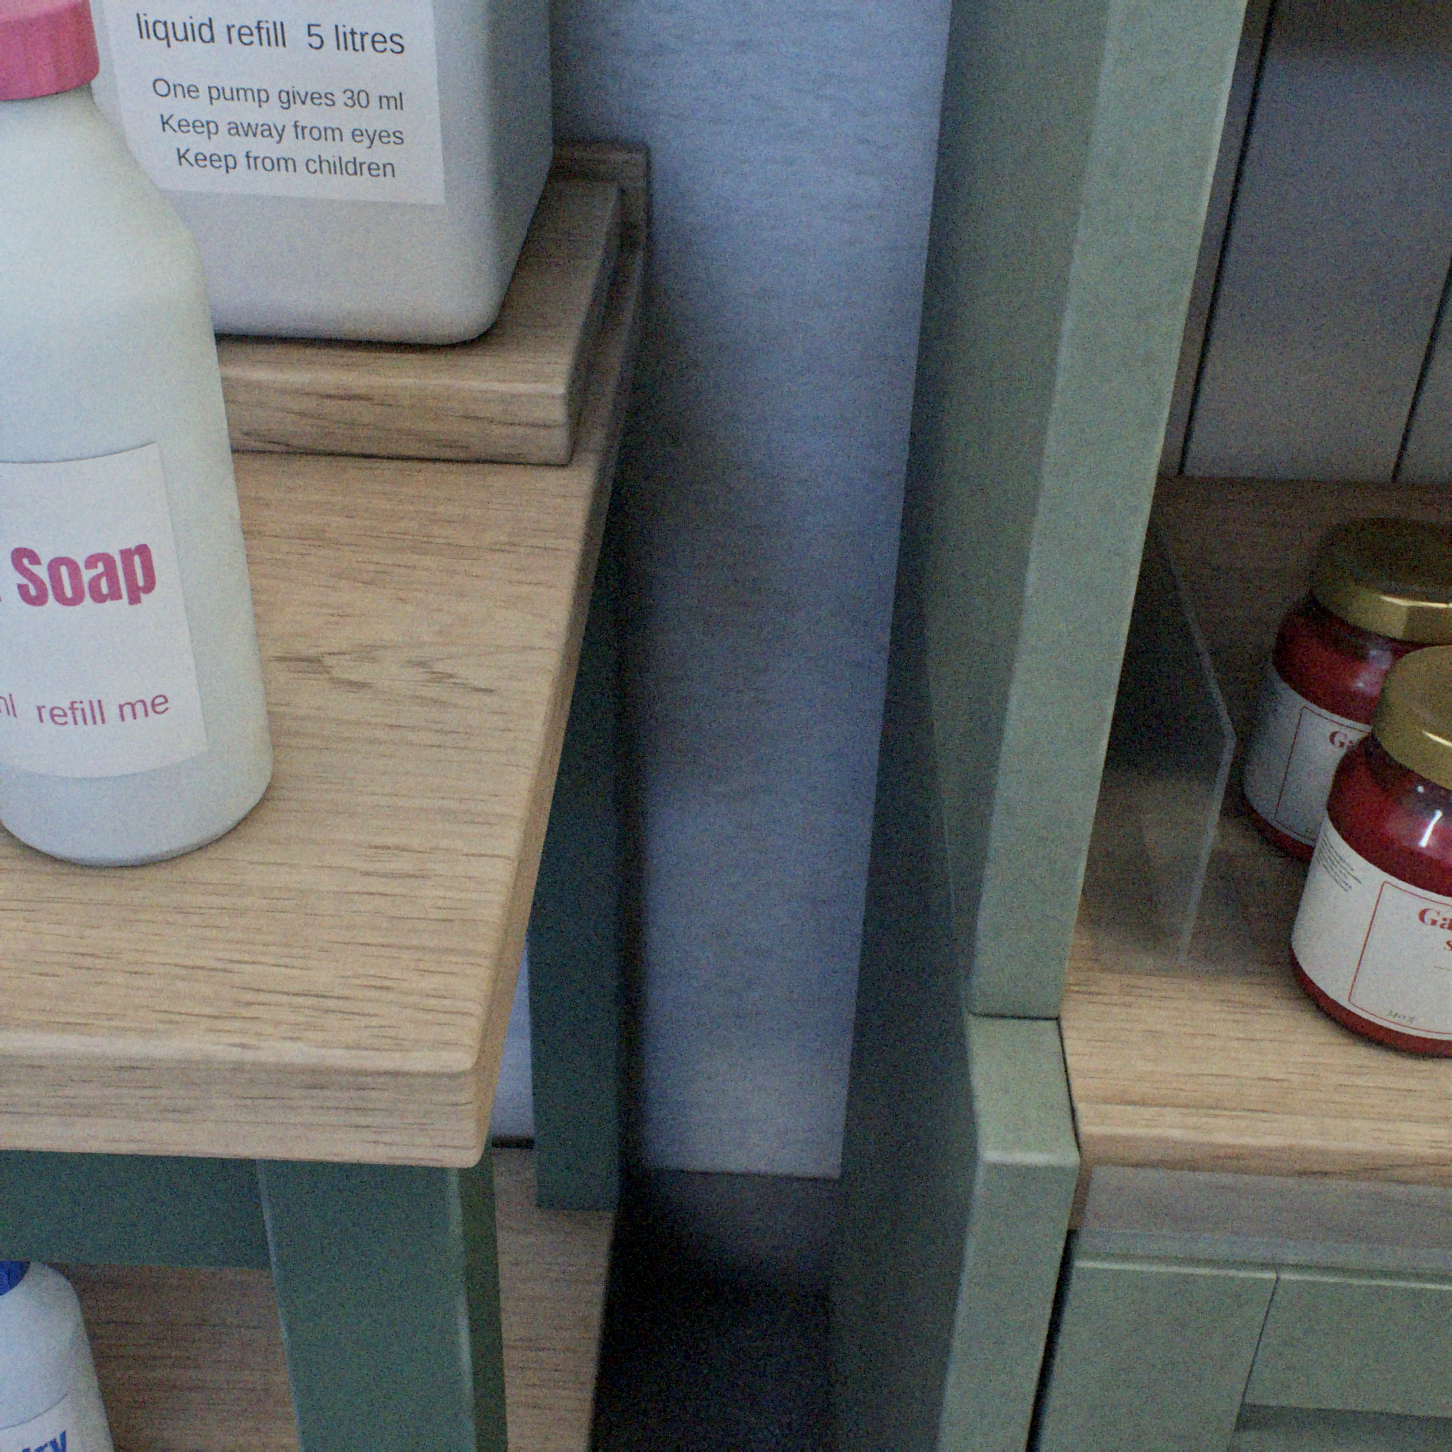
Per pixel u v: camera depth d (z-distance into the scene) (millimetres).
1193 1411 573
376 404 623
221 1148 418
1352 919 538
